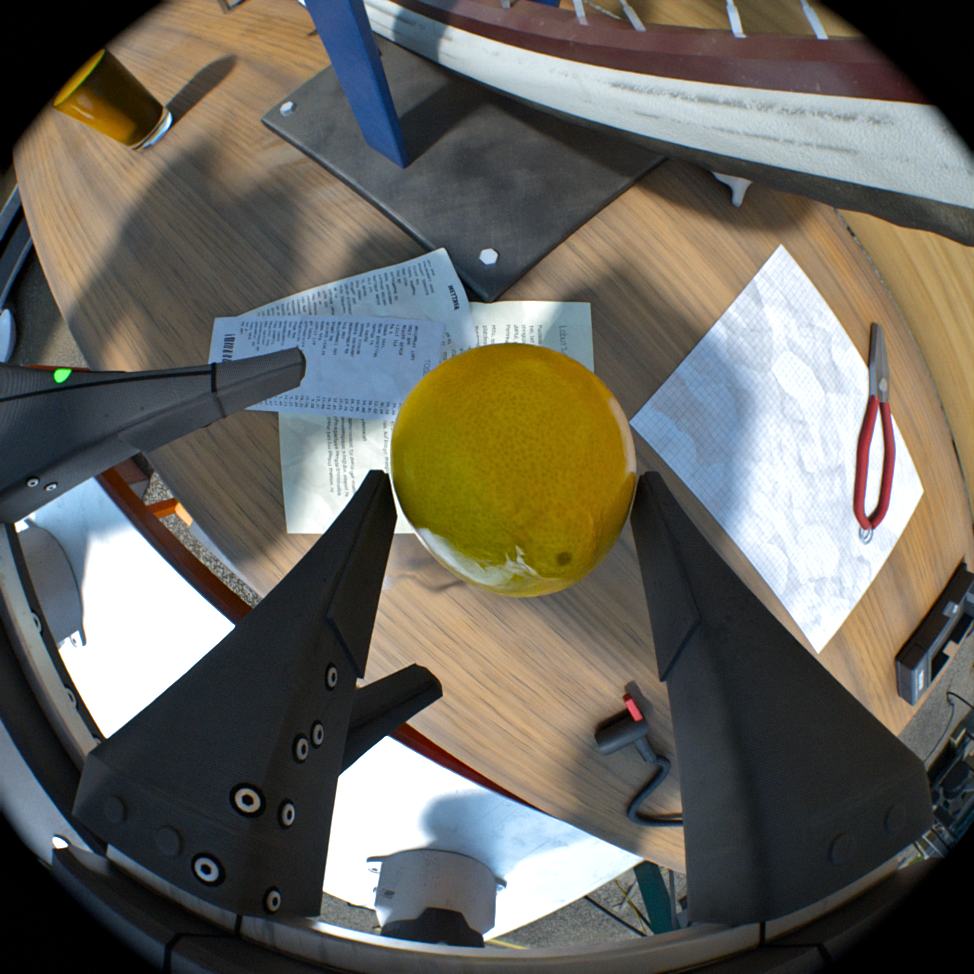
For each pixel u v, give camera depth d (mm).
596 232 265
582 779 328
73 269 250
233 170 248
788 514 296
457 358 94
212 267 261
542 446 74
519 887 420
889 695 336
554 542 68
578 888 424
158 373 66
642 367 279
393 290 268
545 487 72
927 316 237
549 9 106
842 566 304
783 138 79
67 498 333
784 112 71
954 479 297
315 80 220
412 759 378
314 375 274
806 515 296
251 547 293
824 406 284
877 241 238
